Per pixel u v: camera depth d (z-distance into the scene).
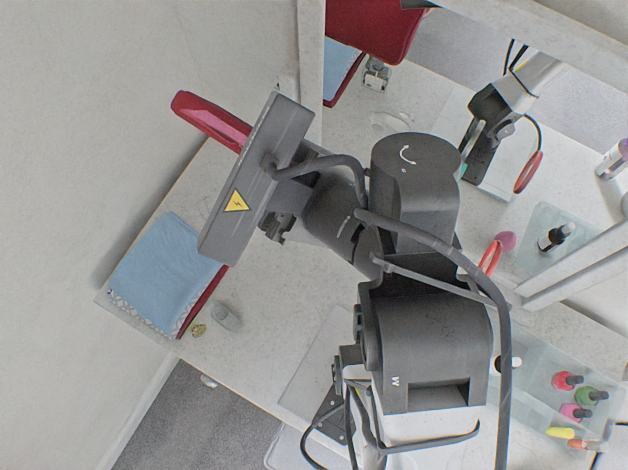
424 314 0.286
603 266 0.575
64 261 0.762
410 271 0.293
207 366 0.807
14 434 0.855
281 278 0.856
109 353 1.082
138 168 0.832
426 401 0.300
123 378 1.230
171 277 0.840
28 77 0.524
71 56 0.567
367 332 0.291
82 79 0.605
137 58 0.683
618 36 0.381
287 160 0.323
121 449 1.443
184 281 0.837
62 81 0.575
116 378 1.187
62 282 0.784
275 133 0.314
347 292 0.847
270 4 0.589
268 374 0.802
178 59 0.777
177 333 0.813
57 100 0.583
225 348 0.816
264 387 0.795
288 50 0.656
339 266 0.863
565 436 0.701
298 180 0.362
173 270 0.844
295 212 0.365
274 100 0.307
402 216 0.276
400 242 0.290
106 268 0.895
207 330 0.827
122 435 1.395
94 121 0.667
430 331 0.280
